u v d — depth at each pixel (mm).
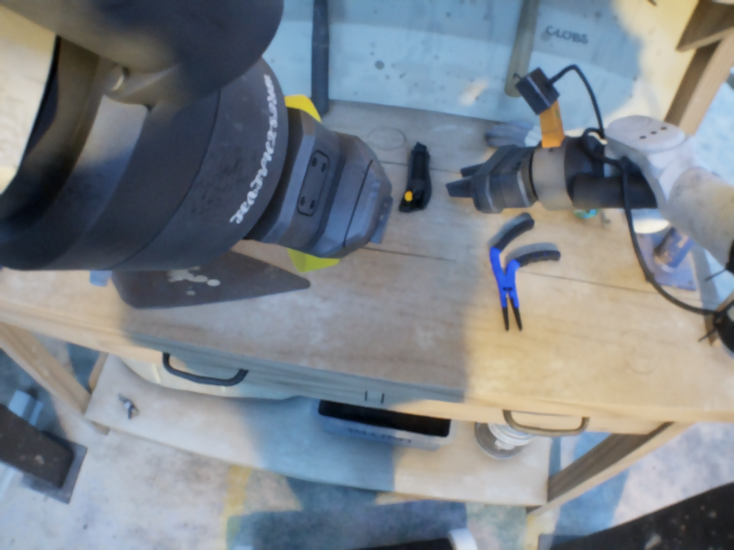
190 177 108
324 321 561
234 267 604
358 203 198
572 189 488
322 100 780
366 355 536
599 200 446
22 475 1165
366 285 595
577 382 517
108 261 111
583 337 555
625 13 602
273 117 136
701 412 492
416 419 1183
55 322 577
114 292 575
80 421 1301
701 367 525
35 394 1338
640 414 511
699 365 527
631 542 724
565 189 494
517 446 1046
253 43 81
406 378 519
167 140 94
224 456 1117
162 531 1124
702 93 617
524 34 637
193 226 123
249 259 612
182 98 87
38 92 64
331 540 1148
